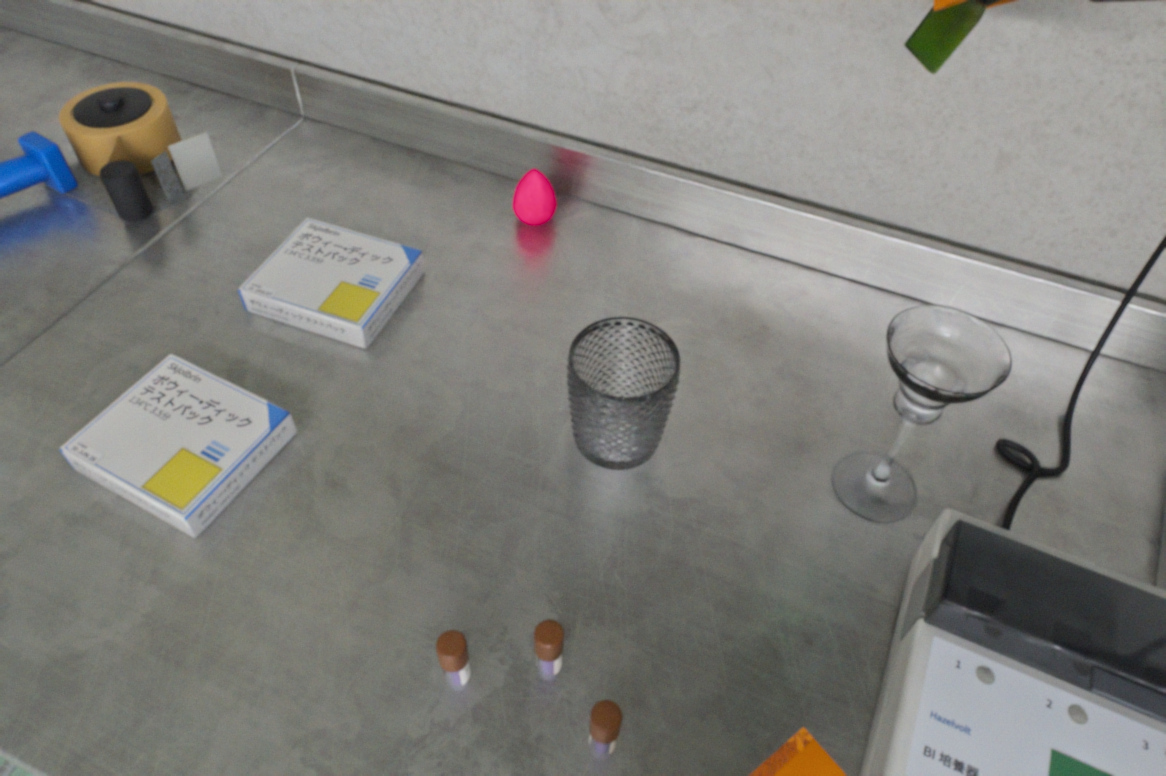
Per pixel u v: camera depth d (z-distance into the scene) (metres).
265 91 0.944
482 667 0.536
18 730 0.502
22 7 1.018
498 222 0.834
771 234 0.793
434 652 0.542
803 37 0.716
